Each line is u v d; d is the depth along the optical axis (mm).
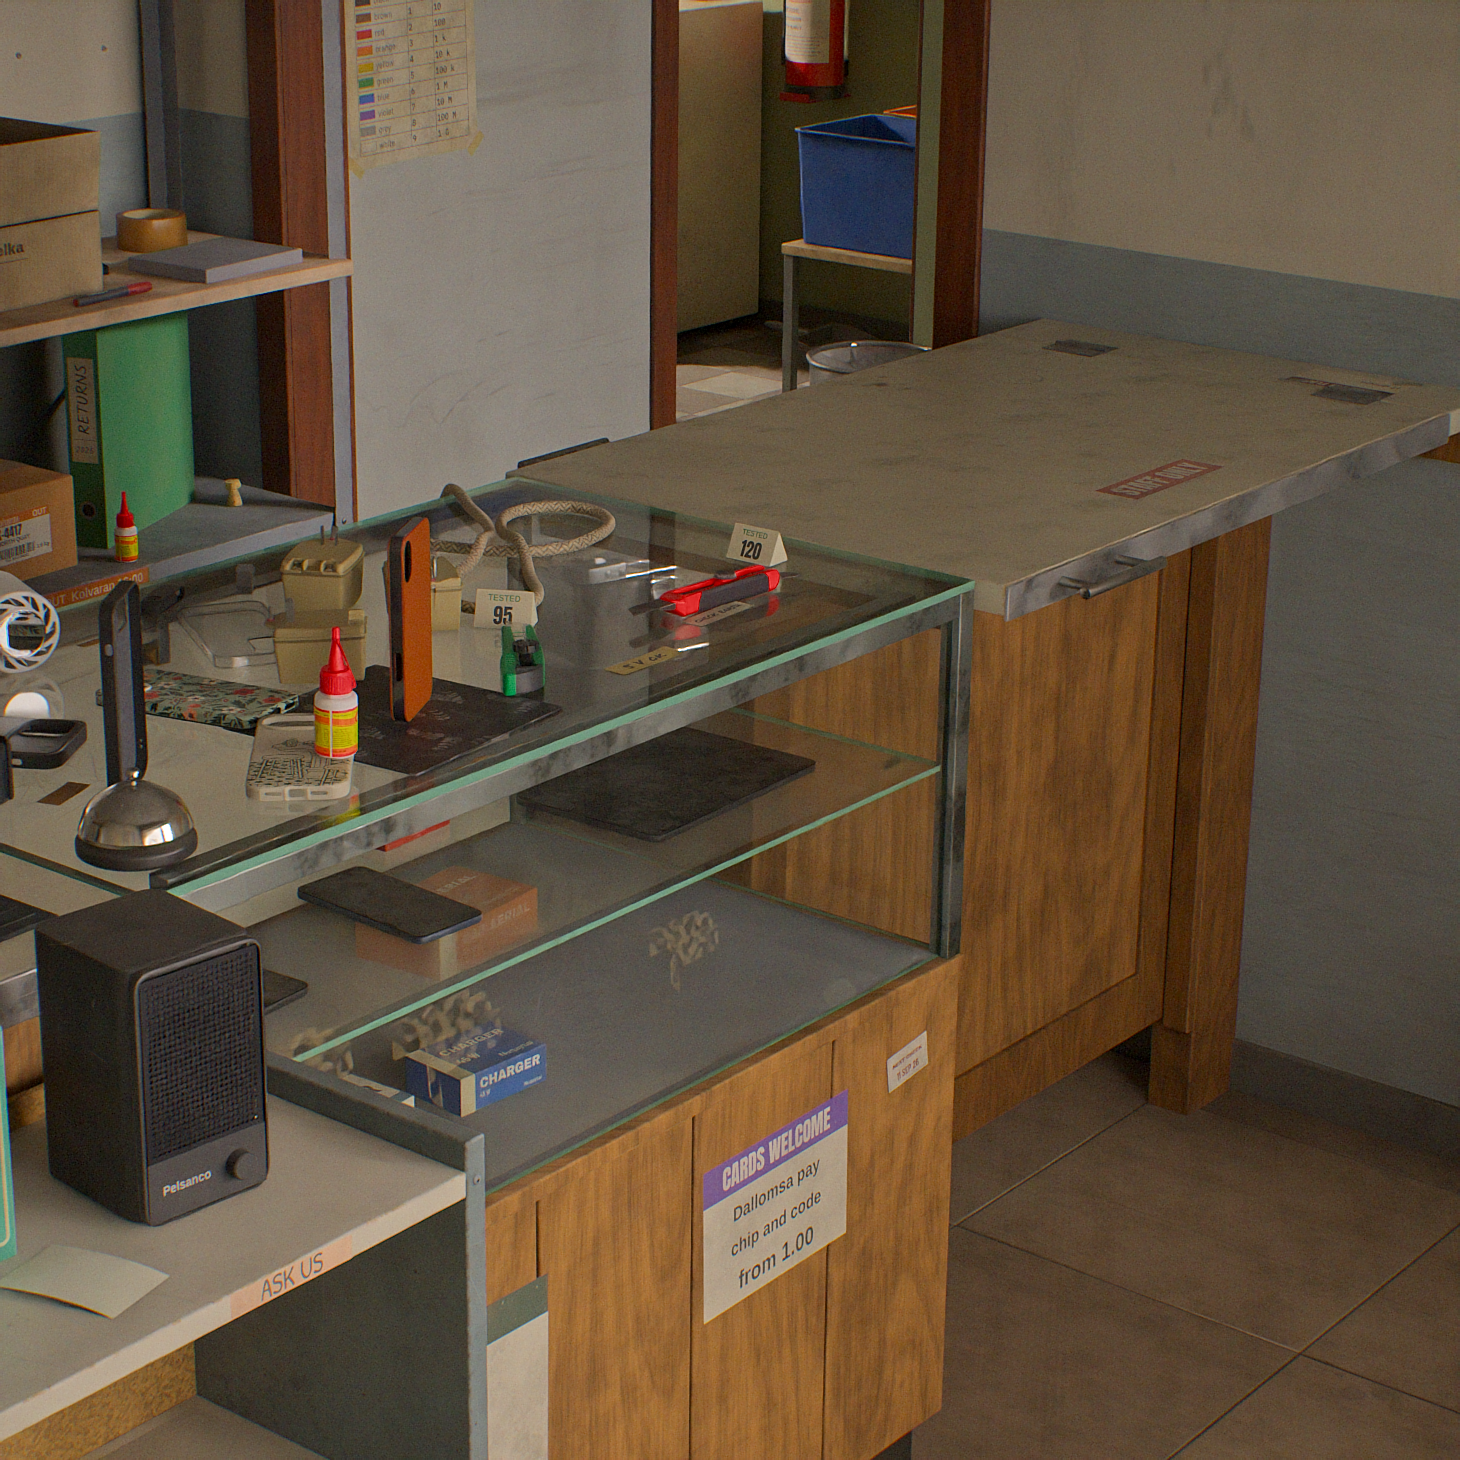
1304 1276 3641
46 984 1949
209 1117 1947
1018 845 3637
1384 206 3663
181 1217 1950
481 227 5480
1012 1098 3738
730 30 8043
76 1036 1938
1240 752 3920
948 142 3999
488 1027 2771
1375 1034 3951
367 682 2606
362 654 2597
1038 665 3586
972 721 3502
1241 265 3798
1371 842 3886
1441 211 3620
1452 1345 3501
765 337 8276
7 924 2117
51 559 4454
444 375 5487
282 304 4824
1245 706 3904
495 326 5562
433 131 5335
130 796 2224
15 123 4442
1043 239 3962
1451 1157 3913
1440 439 3536
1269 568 3878
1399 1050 3935
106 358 4506
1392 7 3595
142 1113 1908
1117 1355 3471
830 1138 2920
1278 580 3875
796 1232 2910
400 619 2477
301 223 4812
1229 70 3743
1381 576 3785
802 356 8015
